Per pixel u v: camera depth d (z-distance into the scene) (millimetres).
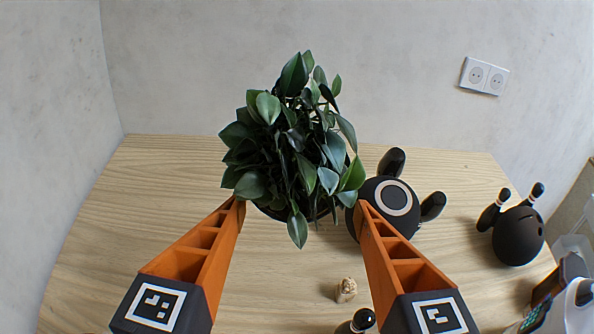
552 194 976
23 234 269
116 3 446
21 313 198
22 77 253
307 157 128
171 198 518
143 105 629
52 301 276
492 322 342
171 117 659
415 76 612
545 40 505
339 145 106
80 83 446
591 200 599
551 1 418
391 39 554
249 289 393
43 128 339
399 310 65
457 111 675
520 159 803
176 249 81
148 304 57
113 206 475
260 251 451
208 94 626
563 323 166
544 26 477
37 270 290
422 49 566
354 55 580
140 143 644
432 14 509
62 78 378
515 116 682
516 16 479
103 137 574
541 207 1036
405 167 667
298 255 453
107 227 433
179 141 665
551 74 573
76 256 365
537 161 816
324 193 118
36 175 323
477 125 705
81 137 477
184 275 85
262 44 557
